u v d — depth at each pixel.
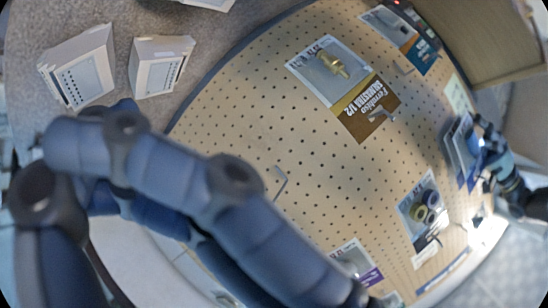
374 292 0.241
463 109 0.157
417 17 0.131
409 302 0.201
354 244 0.182
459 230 0.164
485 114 0.129
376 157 0.235
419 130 0.207
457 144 0.121
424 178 0.151
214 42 0.227
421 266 0.203
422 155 0.209
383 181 0.234
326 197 0.261
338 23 0.224
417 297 0.192
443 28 0.115
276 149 0.274
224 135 0.294
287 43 0.253
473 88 0.126
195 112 0.307
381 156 0.233
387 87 0.148
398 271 0.224
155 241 0.446
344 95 0.166
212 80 0.293
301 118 0.261
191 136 0.314
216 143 0.300
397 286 0.222
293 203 0.275
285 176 0.270
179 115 0.346
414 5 0.140
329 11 0.224
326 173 0.258
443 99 0.179
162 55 0.115
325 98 0.173
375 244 0.241
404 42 0.131
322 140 0.256
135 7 0.066
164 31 0.134
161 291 0.297
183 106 0.341
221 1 0.096
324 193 0.261
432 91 0.187
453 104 0.168
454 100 0.165
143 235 0.427
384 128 0.228
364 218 0.246
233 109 0.286
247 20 0.222
